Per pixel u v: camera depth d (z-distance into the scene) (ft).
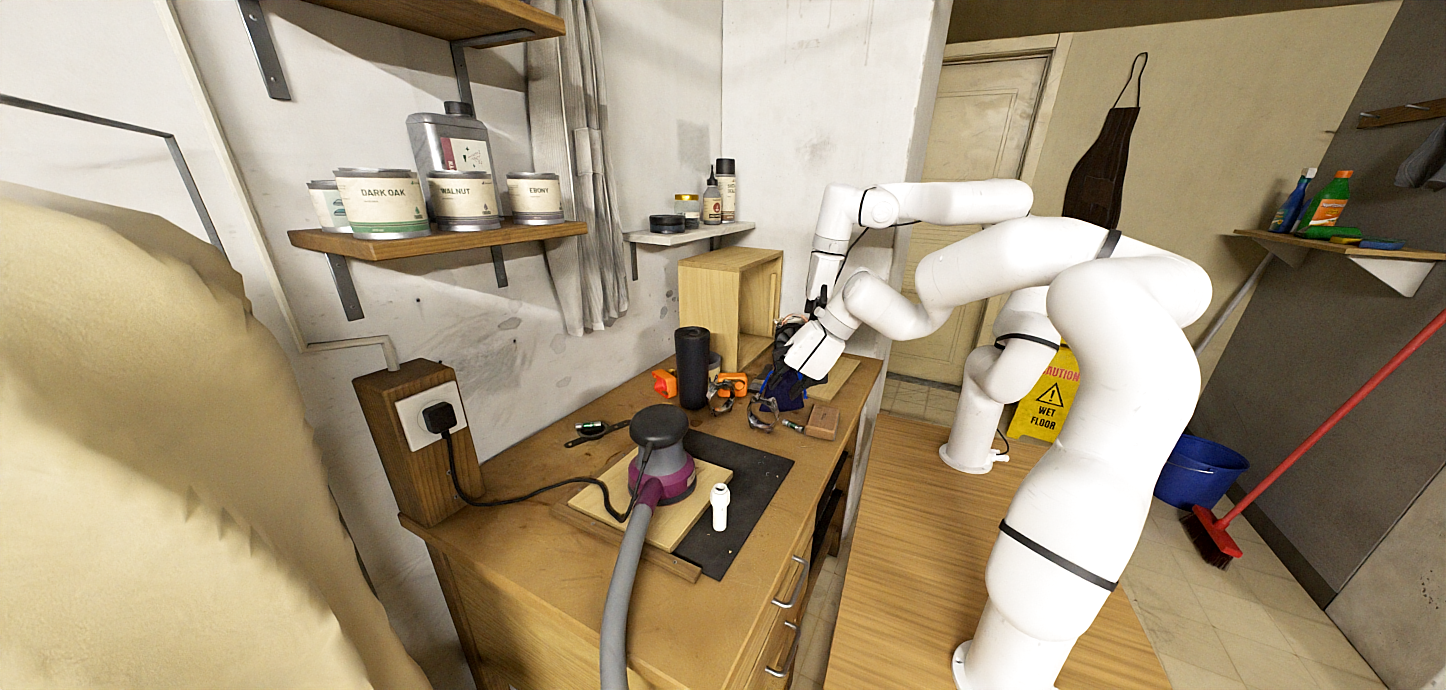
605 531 2.216
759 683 2.481
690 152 4.199
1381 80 5.697
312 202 1.837
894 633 2.239
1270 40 6.229
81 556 0.835
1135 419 1.289
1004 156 8.351
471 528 2.267
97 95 1.345
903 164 3.931
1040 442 8.094
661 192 3.923
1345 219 5.774
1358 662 4.425
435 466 2.212
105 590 0.872
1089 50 7.094
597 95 2.895
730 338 3.935
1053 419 7.821
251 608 1.086
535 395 3.100
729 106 4.466
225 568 1.015
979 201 2.720
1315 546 5.201
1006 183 2.723
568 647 2.143
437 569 2.556
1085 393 1.405
